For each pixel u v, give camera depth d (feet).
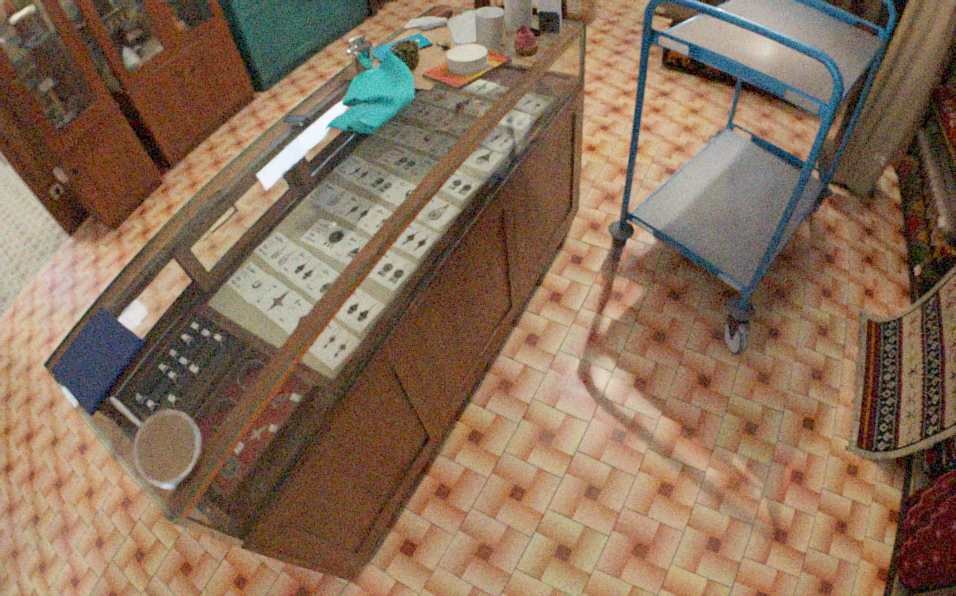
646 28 3.548
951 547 2.509
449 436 4.994
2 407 5.851
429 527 4.467
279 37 9.580
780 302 5.407
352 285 2.611
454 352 4.318
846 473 4.111
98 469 5.105
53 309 6.973
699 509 4.220
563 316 5.674
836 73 2.549
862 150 5.664
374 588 4.163
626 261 6.033
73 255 7.770
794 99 3.071
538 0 3.869
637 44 9.469
